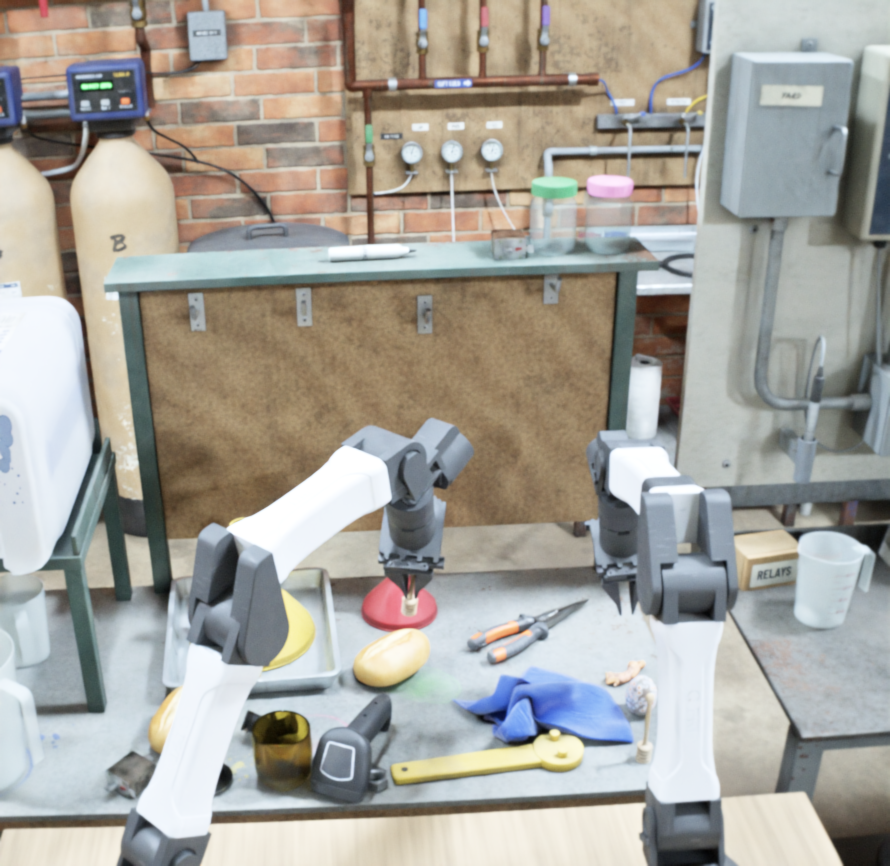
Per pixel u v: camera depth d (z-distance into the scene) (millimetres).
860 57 1529
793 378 1746
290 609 1782
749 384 1749
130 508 3681
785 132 1493
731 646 3073
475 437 1833
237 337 1748
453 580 1948
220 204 3661
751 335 1713
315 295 1721
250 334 1746
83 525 1582
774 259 1609
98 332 3437
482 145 3559
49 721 1649
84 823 1487
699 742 1182
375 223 3701
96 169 3246
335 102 3524
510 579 1943
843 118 1485
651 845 1203
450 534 3668
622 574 1492
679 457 1803
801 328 1709
